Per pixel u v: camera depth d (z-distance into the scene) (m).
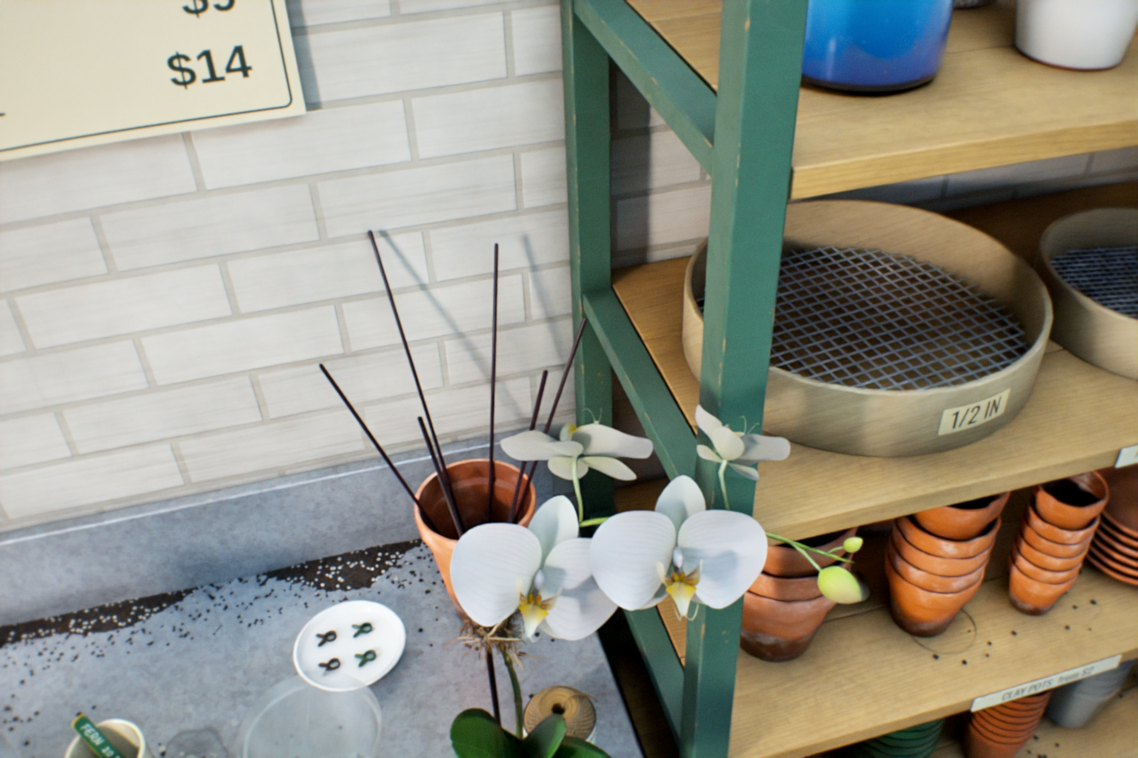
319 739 1.148
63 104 0.935
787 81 0.632
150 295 1.089
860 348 1.089
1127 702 1.589
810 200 1.187
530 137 1.100
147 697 1.194
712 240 0.724
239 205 1.057
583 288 1.184
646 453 0.752
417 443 1.309
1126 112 0.734
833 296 1.166
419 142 1.069
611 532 0.710
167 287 1.089
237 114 0.987
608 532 0.709
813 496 0.918
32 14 0.880
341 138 1.044
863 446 0.949
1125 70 0.797
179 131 0.981
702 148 0.721
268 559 1.328
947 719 1.580
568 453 0.742
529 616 0.744
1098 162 1.338
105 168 0.996
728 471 0.828
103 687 1.205
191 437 1.210
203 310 1.117
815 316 1.137
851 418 0.932
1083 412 0.999
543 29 1.034
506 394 1.301
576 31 1.001
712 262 0.732
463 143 1.083
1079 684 1.620
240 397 1.196
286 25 0.950
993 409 0.950
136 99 0.952
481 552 0.756
